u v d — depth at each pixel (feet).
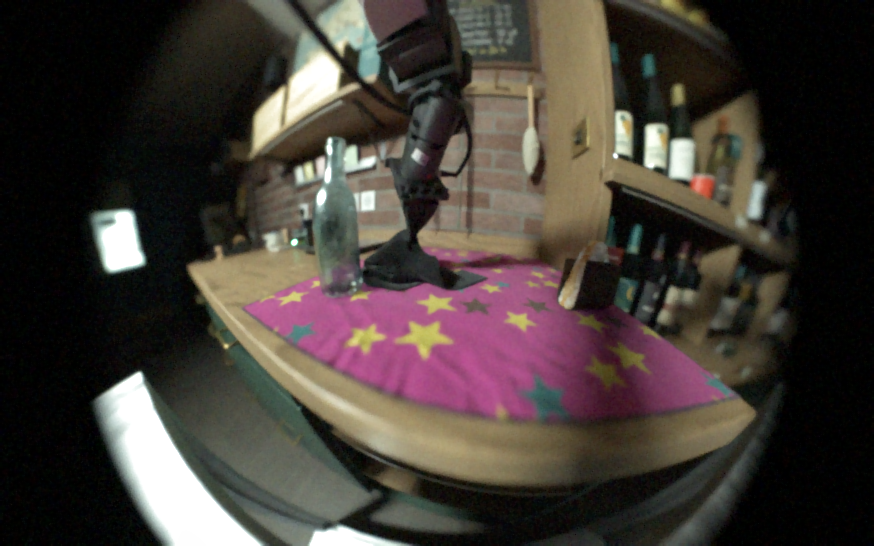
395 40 0.259
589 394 0.227
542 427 0.197
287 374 0.267
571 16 0.480
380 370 0.308
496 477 0.188
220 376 2.111
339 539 0.698
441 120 0.460
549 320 0.506
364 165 2.028
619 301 1.004
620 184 0.642
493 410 0.234
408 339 0.412
